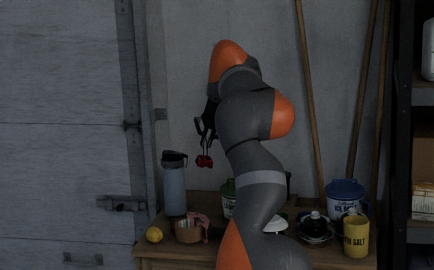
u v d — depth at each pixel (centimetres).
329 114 252.7
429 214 206.8
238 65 200.5
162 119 267.2
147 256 219.5
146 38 254.0
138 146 267.0
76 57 261.8
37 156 278.2
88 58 260.9
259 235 163.9
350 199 228.1
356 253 208.2
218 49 213.1
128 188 273.6
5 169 283.4
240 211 167.1
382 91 239.5
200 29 253.9
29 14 260.9
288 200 256.2
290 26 246.4
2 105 274.8
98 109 266.2
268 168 170.4
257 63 216.6
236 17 249.7
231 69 199.1
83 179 276.8
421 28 231.1
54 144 274.9
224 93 195.1
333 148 256.1
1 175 284.7
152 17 256.5
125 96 262.0
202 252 217.4
